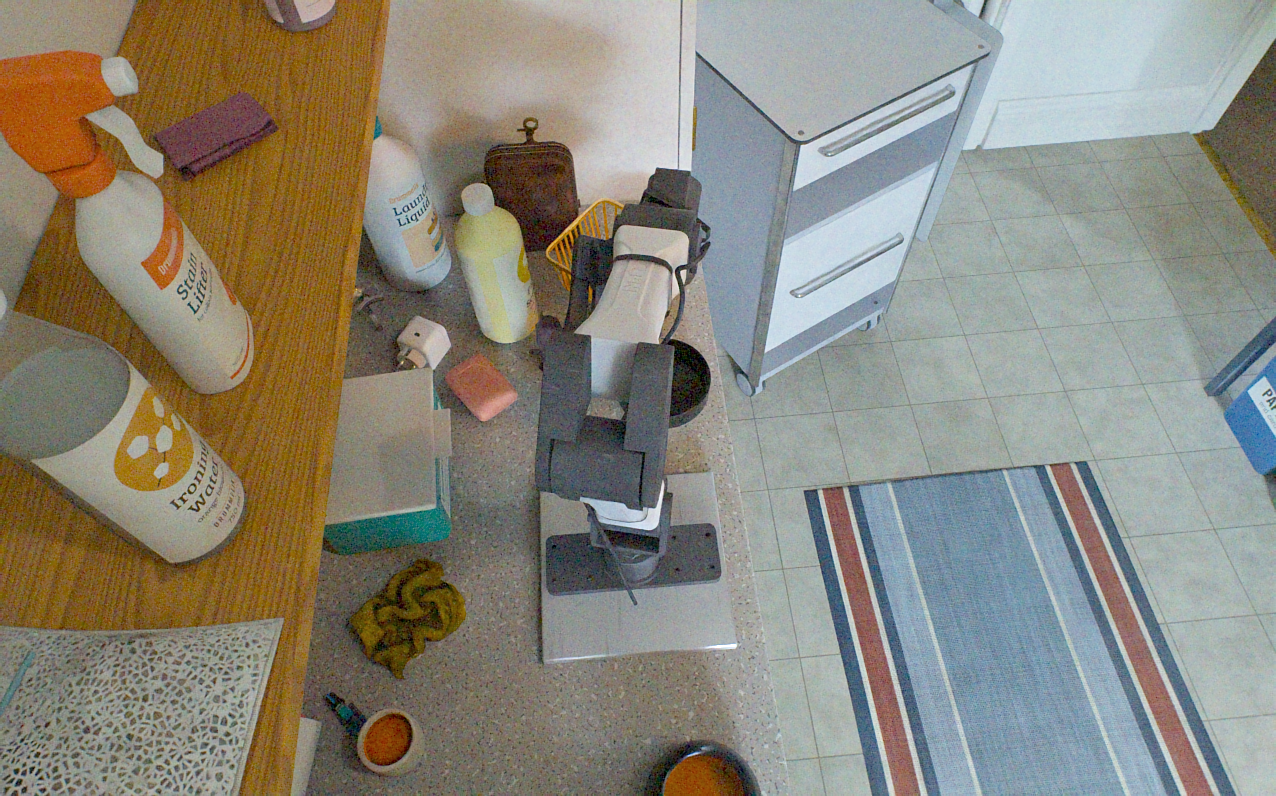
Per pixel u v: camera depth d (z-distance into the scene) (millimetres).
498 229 1007
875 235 1841
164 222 524
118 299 524
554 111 1162
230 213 717
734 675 911
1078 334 2232
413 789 860
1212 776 1644
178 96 805
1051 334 2235
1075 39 2341
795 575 1897
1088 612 1826
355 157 750
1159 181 2527
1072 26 2305
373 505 922
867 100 1454
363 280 1236
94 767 443
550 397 597
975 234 2436
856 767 1677
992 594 1855
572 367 590
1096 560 1889
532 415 1100
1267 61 2812
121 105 801
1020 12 2235
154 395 464
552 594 949
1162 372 2159
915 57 1513
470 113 1153
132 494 462
